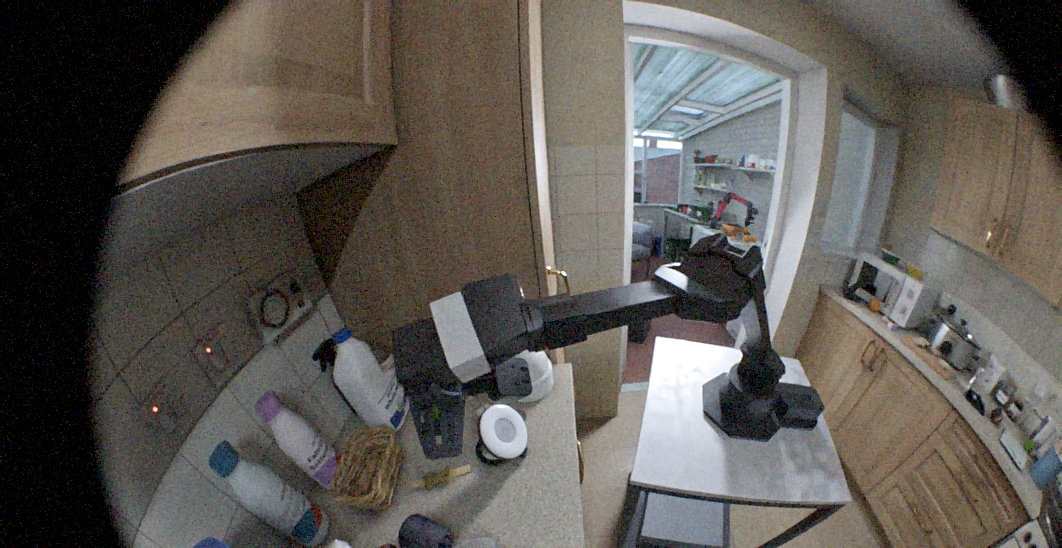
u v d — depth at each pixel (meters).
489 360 0.215
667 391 0.604
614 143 0.779
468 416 0.536
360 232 0.400
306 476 0.339
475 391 0.269
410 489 0.388
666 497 0.935
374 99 0.216
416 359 0.166
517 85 0.298
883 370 0.855
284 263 0.312
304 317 0.386
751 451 0.459
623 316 0.228
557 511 0.379
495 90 0.298
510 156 0.378
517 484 0.416
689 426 0.521
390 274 0.472
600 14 0.449
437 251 0.464
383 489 0.342
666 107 2.220
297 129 0.114
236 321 0.207
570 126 0.728
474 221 0.442
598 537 1.081
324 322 0.451
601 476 1.346
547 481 0.422
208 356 0.144
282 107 0.080
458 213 0.426
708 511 0.869
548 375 0.567
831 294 1.136
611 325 0.228
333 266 0.426
